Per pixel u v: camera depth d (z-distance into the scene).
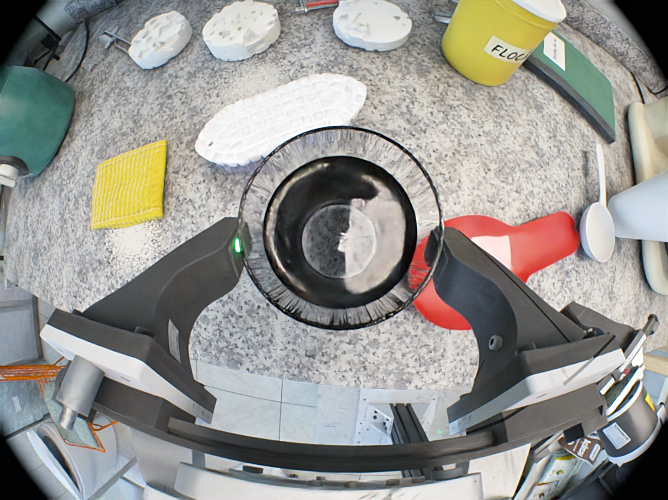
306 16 0.229
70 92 0.215
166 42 0.209
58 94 0.191
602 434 0.090
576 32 0.220
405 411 0.549
